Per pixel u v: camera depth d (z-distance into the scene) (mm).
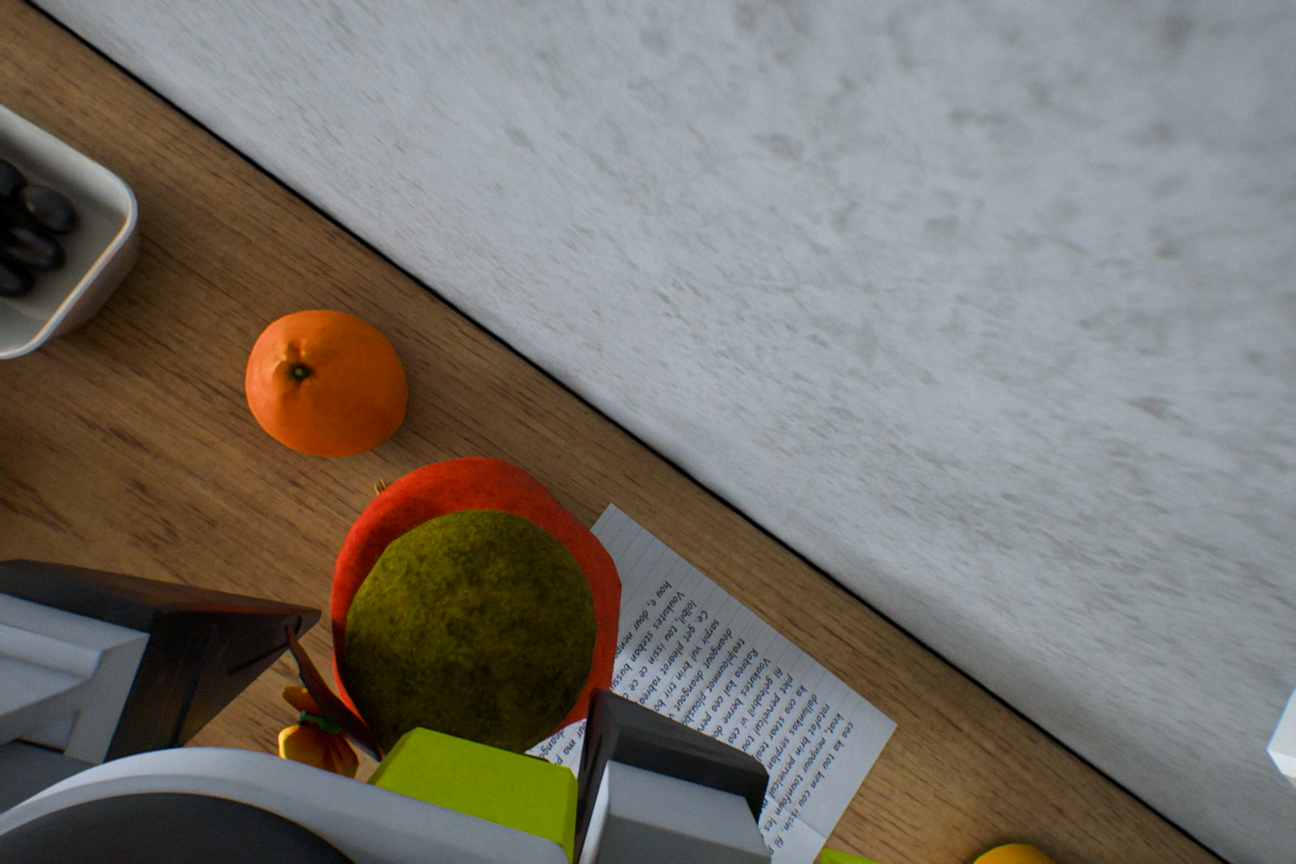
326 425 204
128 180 241
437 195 128
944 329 59
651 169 67
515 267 140
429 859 50
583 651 125
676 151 61
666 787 83
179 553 232
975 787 272
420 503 141
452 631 115
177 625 89
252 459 239
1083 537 80
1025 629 142
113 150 241
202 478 236
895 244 53
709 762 87
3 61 238
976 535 106
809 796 260
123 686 81
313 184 213
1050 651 145
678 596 259
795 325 78
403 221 173
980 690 277
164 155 244
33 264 215
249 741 230
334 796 52
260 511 238
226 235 245
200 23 125
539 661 118
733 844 74
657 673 255
